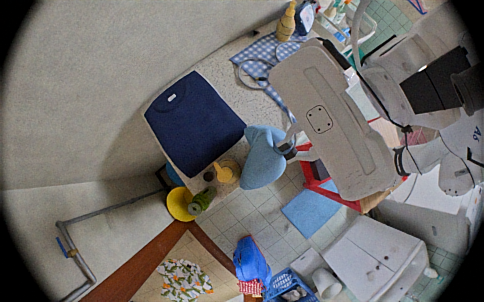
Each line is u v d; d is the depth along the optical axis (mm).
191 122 389
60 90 175
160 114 393
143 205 753
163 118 391
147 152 749
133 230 556
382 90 92
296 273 1056
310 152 166
